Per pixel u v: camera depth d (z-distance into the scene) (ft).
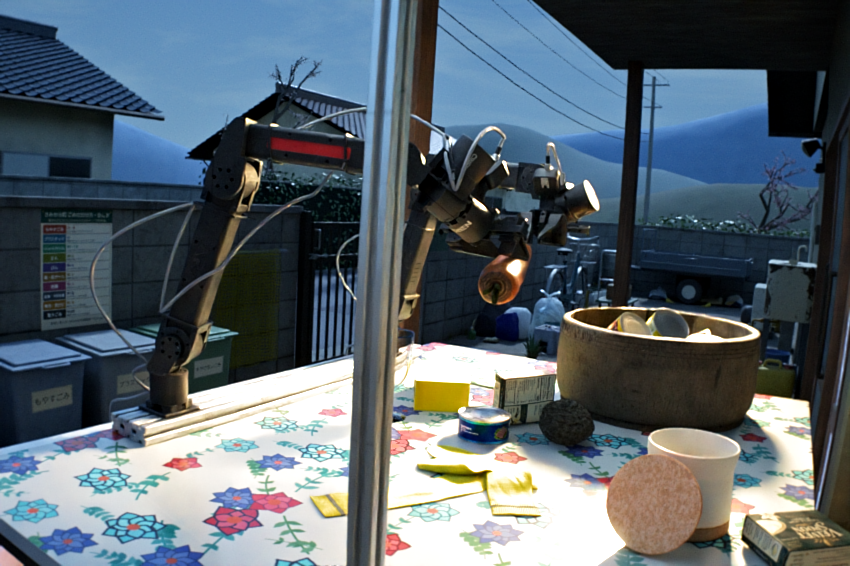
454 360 5.370
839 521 4.853
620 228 15.550
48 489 2.417
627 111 15.300
